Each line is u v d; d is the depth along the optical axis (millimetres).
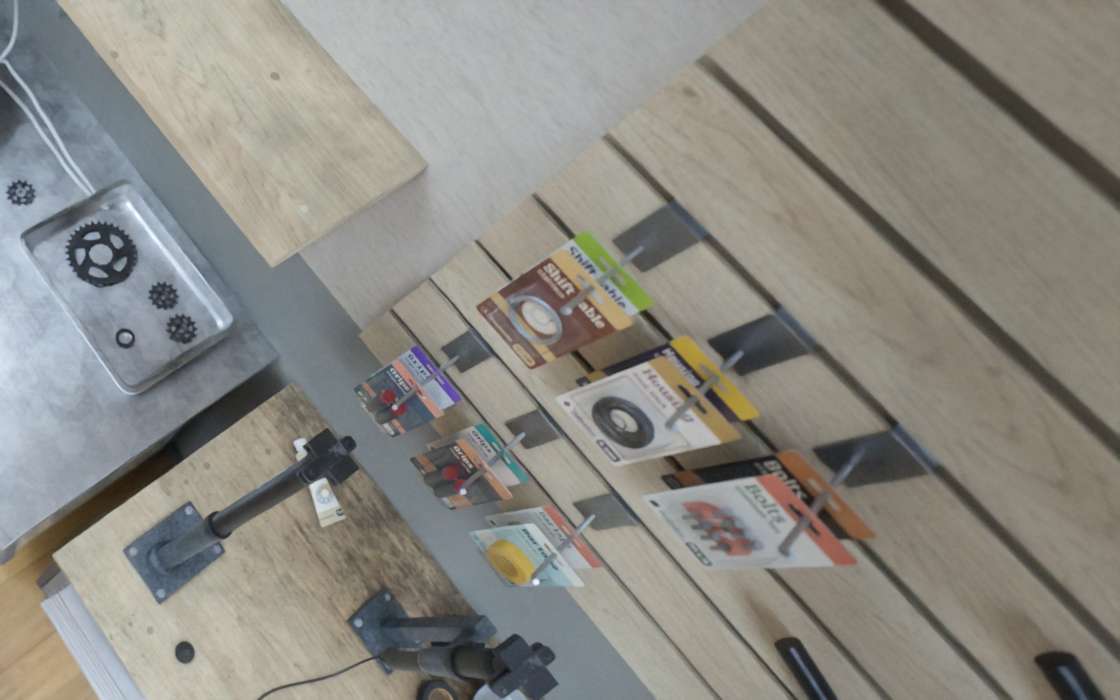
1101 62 424
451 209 885
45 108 1518
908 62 489
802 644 732
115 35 880
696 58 602
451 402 957
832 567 700
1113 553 527
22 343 1317
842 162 543
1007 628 605
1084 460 515
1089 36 423
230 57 894
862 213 559
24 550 2039
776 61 545
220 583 1223
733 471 687
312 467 860
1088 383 494
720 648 856
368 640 1216
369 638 1217
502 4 711
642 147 653
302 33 927
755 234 613
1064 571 555
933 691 680
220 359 1364
